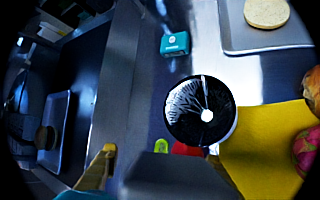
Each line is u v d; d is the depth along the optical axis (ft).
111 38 1.138
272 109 0.787
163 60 1.247
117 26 1.195
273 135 0.757
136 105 1.280
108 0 6.547
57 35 4.618
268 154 0.749
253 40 0.918
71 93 1.763
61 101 1.946
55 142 1.721
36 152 2.100
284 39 0.820
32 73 3.085
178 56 1.182
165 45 1.147
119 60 1.220
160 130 1.112
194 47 1.129
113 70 1.159
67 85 1.962
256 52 0.898
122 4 1.243
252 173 0.765
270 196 0.689
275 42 0.846
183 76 1.119
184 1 1.287
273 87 0.810
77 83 1.832
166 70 1.208
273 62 0.836
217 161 0.567
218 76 0.989
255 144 0.793
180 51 1.096
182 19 1.249
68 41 2.324
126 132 1.267
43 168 1.879
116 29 1.186
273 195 0.683
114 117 1.161
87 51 1.894
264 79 0.844
